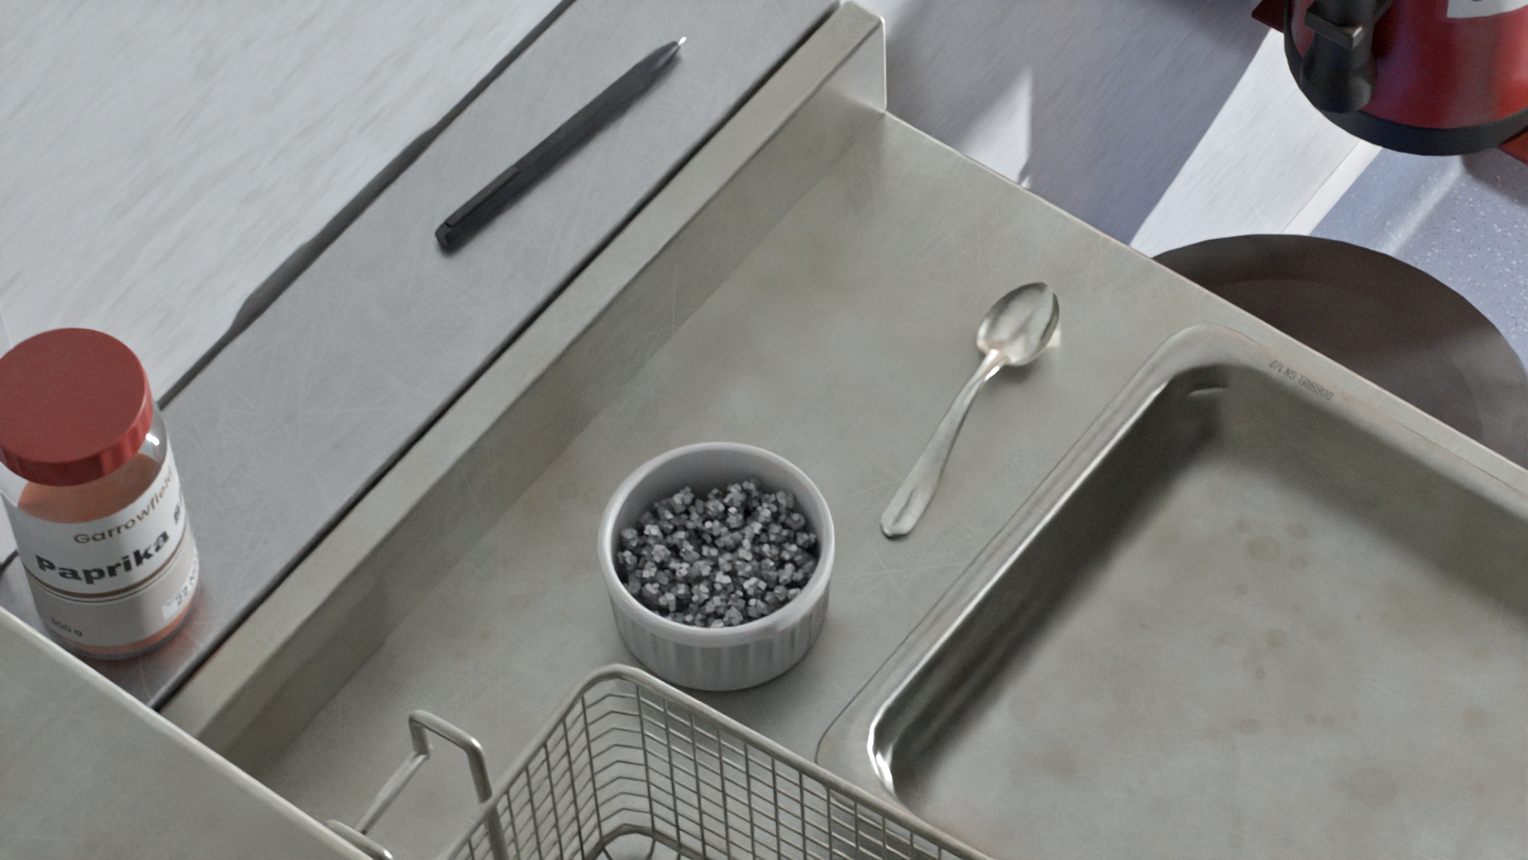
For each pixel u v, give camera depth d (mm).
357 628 1700
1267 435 1760
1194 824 1672
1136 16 2394
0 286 1587
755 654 1690
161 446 1627
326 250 1763
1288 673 1710
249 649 1654
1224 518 1752
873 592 1736
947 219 1842
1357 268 2361
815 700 1707
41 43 1531
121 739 1052
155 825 1038
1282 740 1692
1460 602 1727
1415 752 1688
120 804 1041
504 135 1795
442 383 1724
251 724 1665
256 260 1733
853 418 1784
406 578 1714
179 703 1640
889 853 1667
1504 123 2453
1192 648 1717
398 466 1701
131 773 1046
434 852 1671
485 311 1744
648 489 1722
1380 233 2951
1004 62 2271
